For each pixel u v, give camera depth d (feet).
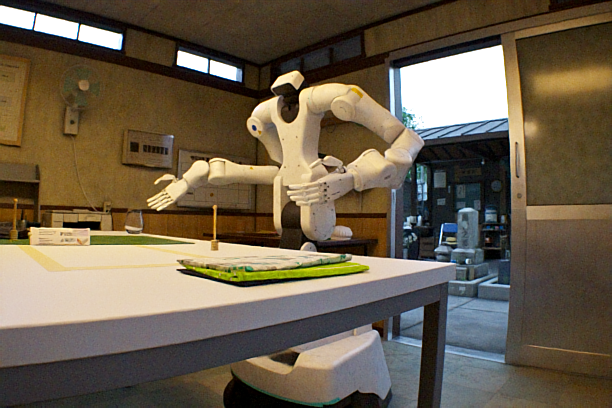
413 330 9.760
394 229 9.173
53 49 8.434
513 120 7.231
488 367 6.874
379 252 9.493
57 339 0.856
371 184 3.543
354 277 1.836
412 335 9.315
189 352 1.149
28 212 8.068
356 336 5.215
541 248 6.771
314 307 1.489
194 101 11.334
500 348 7.924
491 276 15.417
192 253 2.858
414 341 8.789
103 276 1.602
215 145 11.829
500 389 5.831
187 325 1.115
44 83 8.337
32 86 8.135
